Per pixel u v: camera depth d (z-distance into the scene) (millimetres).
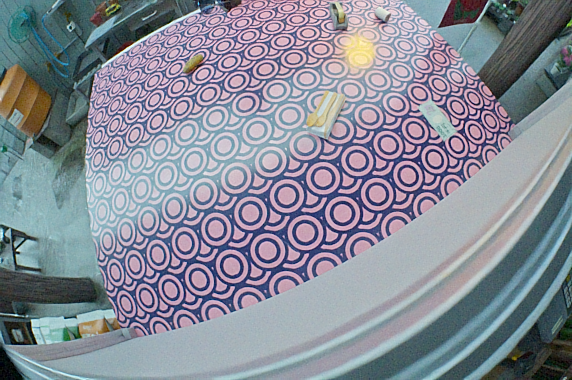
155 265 519
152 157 650
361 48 861
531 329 397
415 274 208
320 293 341
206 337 285
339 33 892
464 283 66
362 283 284
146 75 788
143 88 760
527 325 53
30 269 735
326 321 199
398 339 56
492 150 715
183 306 482
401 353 54
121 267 495
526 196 101
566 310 362
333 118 699
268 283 535
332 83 784
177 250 546
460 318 58
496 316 60
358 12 962
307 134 705
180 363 167
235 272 540
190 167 646
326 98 742
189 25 913
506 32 2420
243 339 228
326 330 175
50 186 1323
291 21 915
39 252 988
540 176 106
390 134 718
